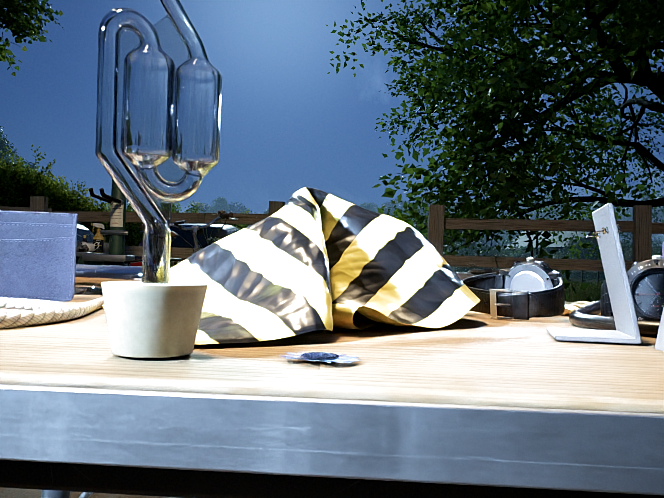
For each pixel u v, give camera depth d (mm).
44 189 17778
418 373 213
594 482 174
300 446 181
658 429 174
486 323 435
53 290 538
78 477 236
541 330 393
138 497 2251
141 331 222
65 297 539
